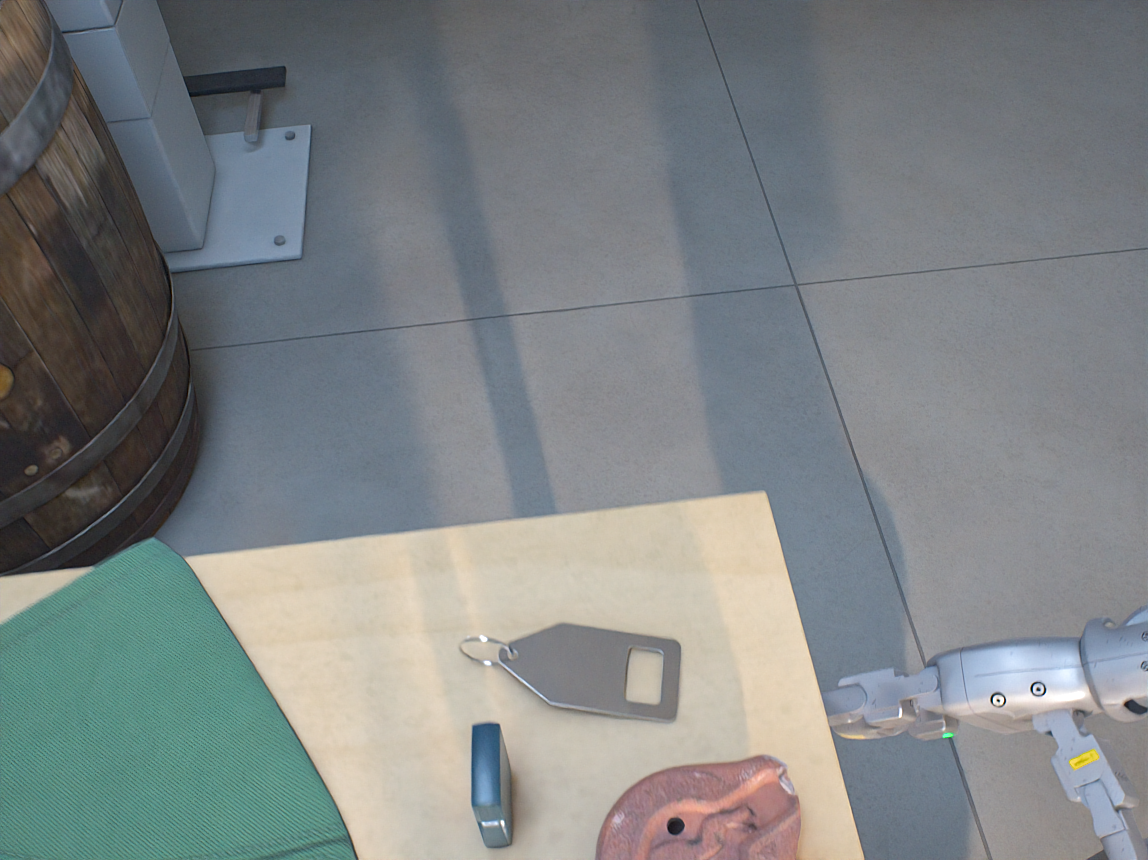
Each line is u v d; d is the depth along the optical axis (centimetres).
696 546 58.0
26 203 113.9
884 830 128.2
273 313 187.6
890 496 158.3
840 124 214.6
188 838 48.8
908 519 155.7
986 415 167.0
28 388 122.4
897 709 60.5
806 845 48.0
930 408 168.4
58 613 56.4
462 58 234.8
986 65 225.6
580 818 49.2
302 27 245.8
